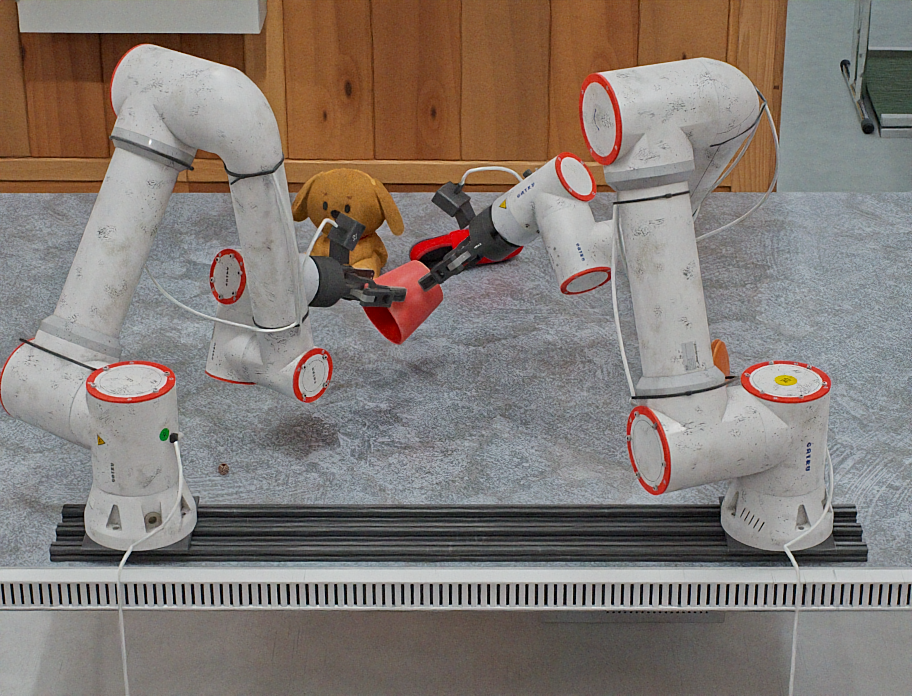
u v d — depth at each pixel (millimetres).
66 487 3221
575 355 3587
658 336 2904
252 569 3029
